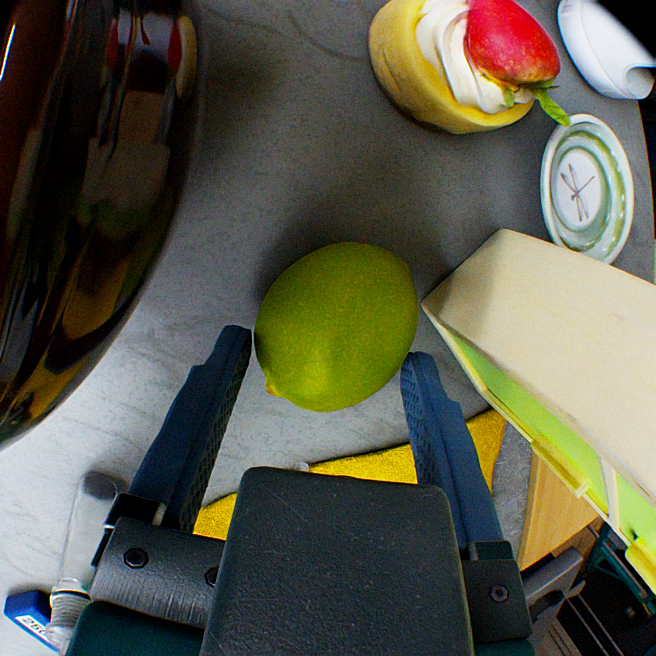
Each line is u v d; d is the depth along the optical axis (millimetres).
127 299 78
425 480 120
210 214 173
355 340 143
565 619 2395
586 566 2618
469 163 187
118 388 195
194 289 185
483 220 202
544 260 165
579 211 203
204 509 233
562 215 201
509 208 202
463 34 113
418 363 162
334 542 51
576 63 160
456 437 123
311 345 144
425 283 209
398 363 157
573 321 133
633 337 108
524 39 102
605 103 184
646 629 1838
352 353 144
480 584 67
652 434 85
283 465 235
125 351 188
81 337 69
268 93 155
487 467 273
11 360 52
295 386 153
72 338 67
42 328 57
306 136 167
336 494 58
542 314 147
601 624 2084
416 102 148
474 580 68
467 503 99
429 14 112
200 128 79
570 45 152
